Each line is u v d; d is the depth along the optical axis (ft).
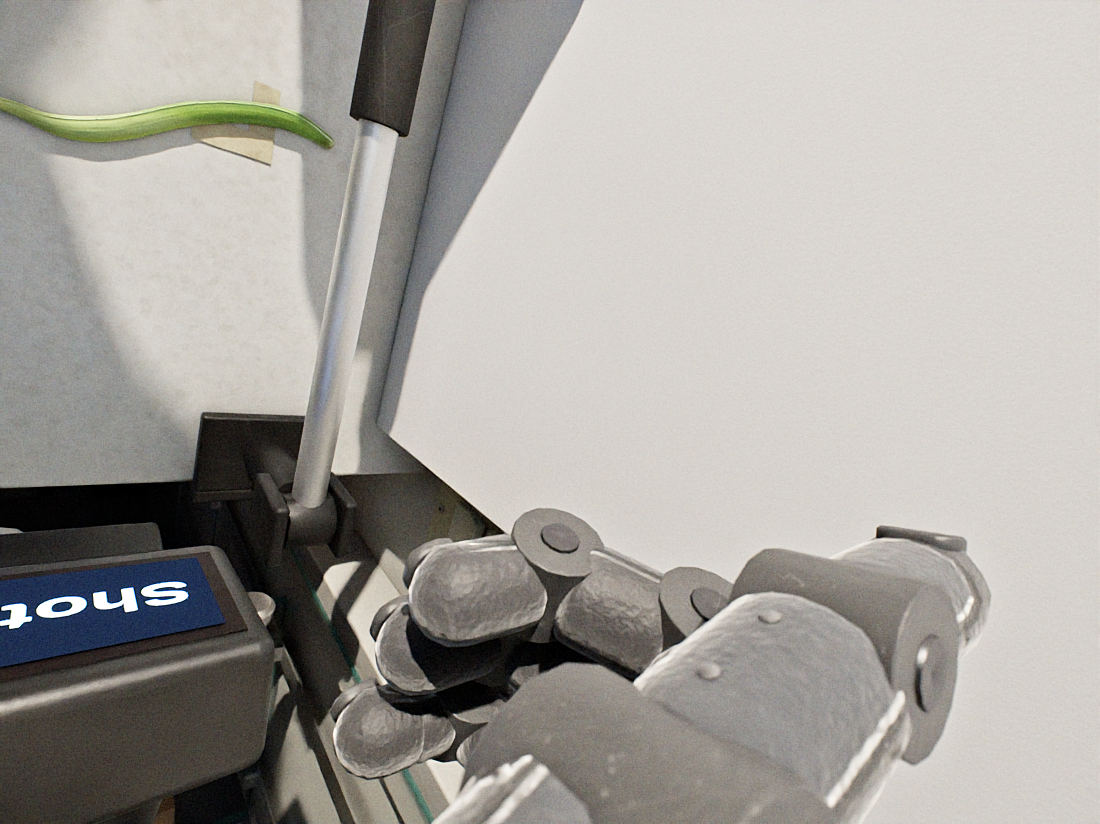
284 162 0.792
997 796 0.414
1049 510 0.394
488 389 0.824
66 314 0.706
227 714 0.413
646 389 0.630
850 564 0.207
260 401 0.904
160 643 0.399
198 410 0.850
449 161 0.892
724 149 0.565
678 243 0.602
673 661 0.172
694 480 0.588
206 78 0.701
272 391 0.910
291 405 0.940
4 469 0.729
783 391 0.523
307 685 1.391
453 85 0.885
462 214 0.868
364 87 0.588
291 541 0.727
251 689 0.421
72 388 0.740
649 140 0.628
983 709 0.419
